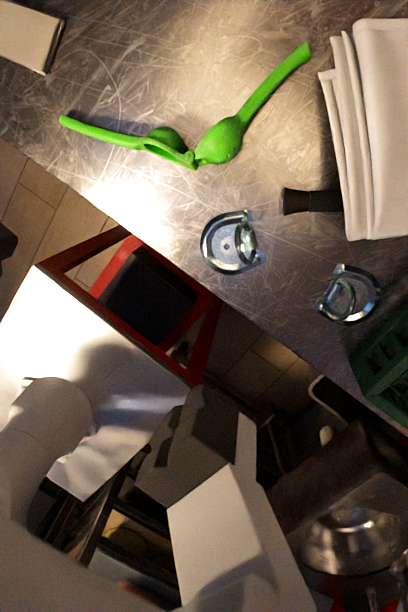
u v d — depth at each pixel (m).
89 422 0.714
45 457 0.578
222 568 0.052
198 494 0.061
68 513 1.260
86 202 1.391
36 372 0.699
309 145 0.444
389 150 0.353
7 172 1.376
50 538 1.153
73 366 0.681
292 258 0.506
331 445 0.833
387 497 0.683
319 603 0.935
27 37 0.411
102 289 1.294
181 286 1.193
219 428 0.063
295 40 0.397
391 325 0.506
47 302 0.630
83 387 0.698
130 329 0.672
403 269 0.492
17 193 1.407
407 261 0.487
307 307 0.533
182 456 0.060
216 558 0.053
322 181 0.460
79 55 0.430
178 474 0.061
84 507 1.188
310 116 0.430
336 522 0.895
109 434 0.741
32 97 0.457
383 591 0.788
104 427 0.735
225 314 1.513
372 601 0.646
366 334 0.538
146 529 0.875
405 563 0.765
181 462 0.060
